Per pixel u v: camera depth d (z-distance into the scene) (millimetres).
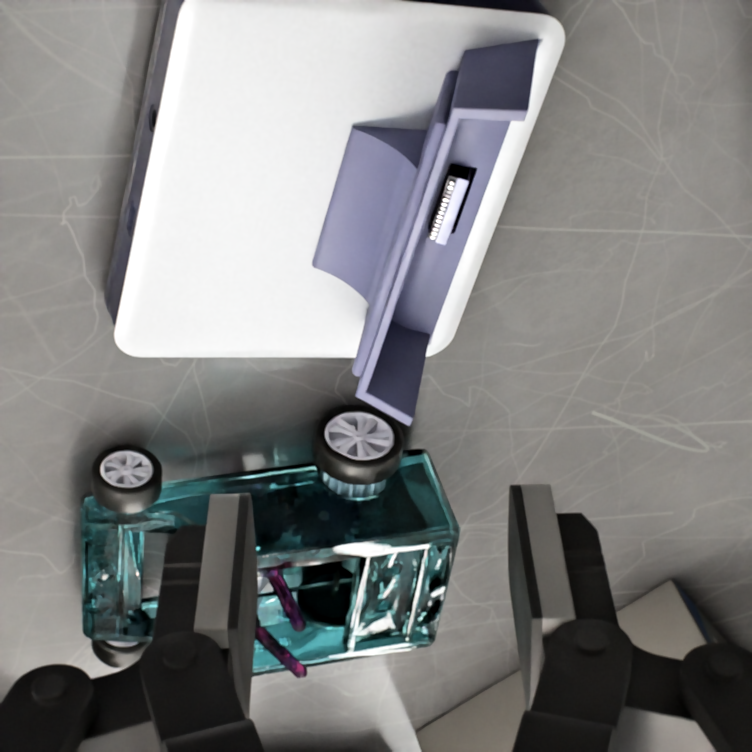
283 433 463
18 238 387
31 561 469
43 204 383
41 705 220
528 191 426
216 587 242
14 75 356
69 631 496
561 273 451
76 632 497
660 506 543
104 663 485
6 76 356
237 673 239
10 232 385
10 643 492
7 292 398
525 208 430
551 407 490
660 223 449
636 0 393
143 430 445
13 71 356
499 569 541
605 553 553
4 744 214
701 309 479
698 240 458
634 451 518
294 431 464
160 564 487
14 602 479
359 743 590
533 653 238
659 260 459
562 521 260
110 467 440
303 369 447
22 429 431
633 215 444
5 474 441
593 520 537
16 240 388
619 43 400
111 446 446
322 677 554
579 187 430
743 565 584
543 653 235
